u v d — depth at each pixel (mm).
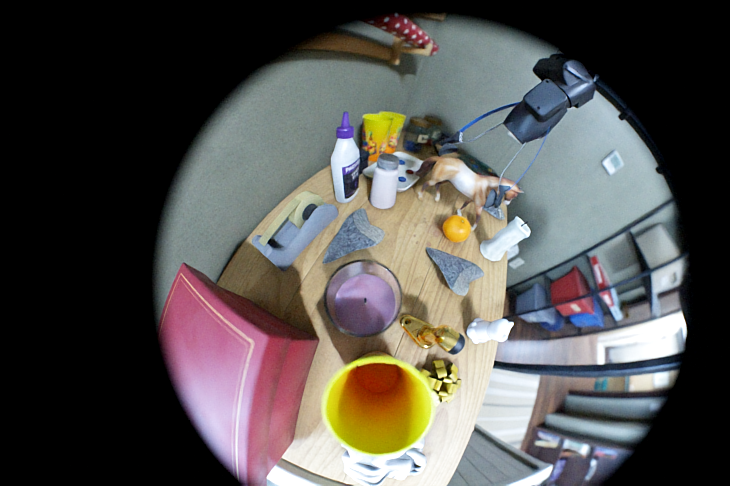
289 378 105
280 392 87
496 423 867
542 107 82
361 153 269
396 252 267
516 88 221
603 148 213
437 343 163
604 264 619
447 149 240
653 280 236
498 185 236
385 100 285
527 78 168
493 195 231
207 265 105
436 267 283
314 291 200
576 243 648
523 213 688
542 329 1385
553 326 1111
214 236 106
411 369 96
